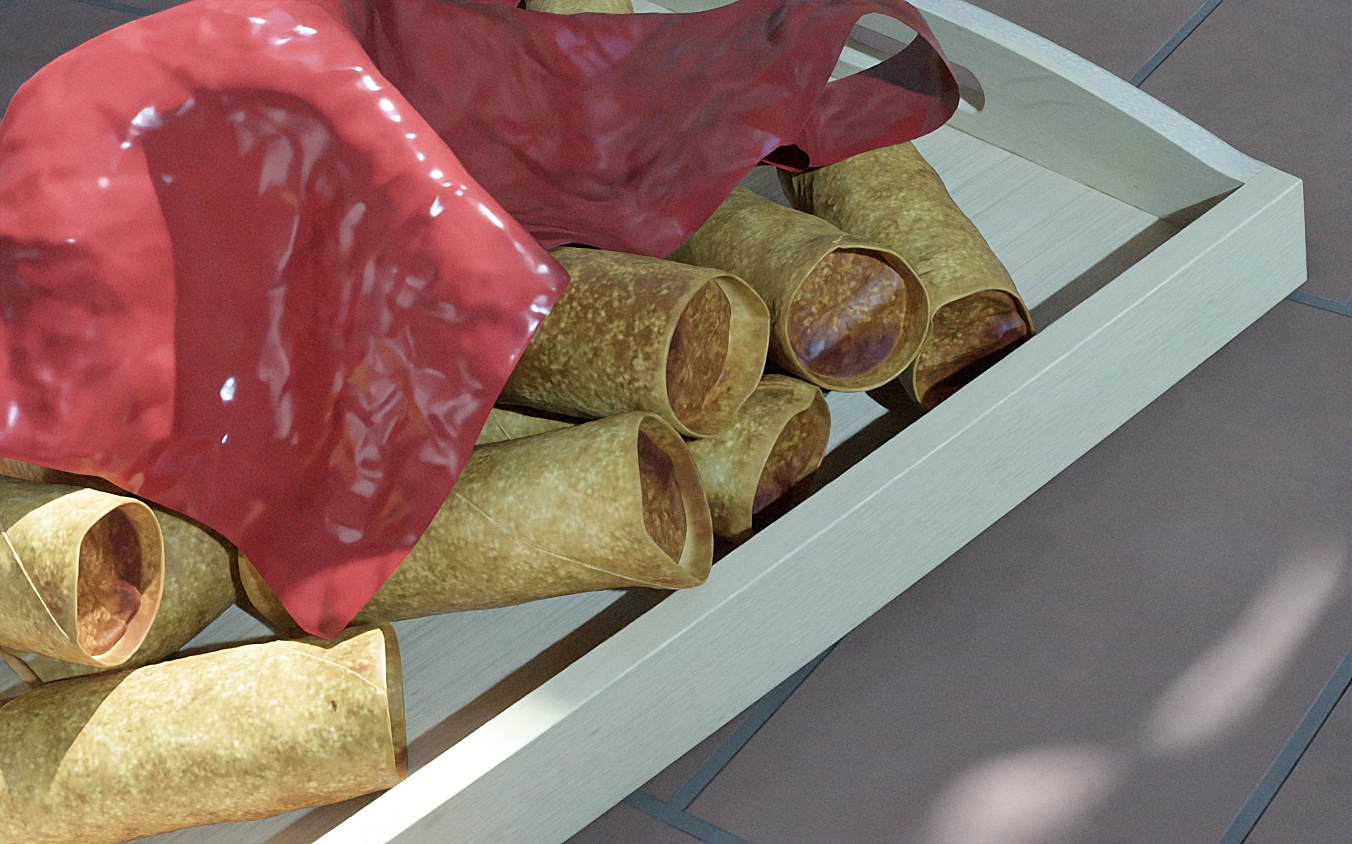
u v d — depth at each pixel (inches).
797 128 23.69
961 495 22.24
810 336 22.25
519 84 25.03
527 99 25.03
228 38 20.69
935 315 22.98
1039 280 25.37
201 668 20.59
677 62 25.59
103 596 20.68
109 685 20.70
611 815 20.71
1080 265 25.44
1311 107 27.77
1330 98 27.85
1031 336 23.27
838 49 23.58
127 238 20.60
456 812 19.46
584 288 21.35
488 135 24.26
